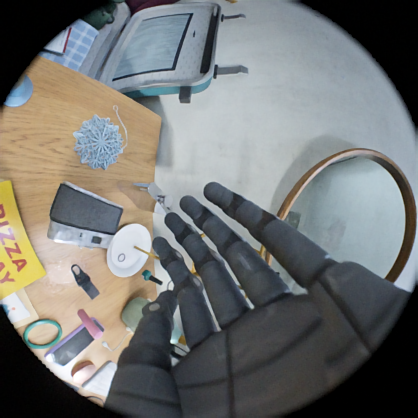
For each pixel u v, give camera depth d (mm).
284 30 135
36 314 61
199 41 193
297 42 138
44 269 96
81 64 170
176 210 348
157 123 289
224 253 69
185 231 92
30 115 53
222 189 67
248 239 286
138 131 243
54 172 110
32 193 83
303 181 199
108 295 214
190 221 336
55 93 70
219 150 283
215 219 80
